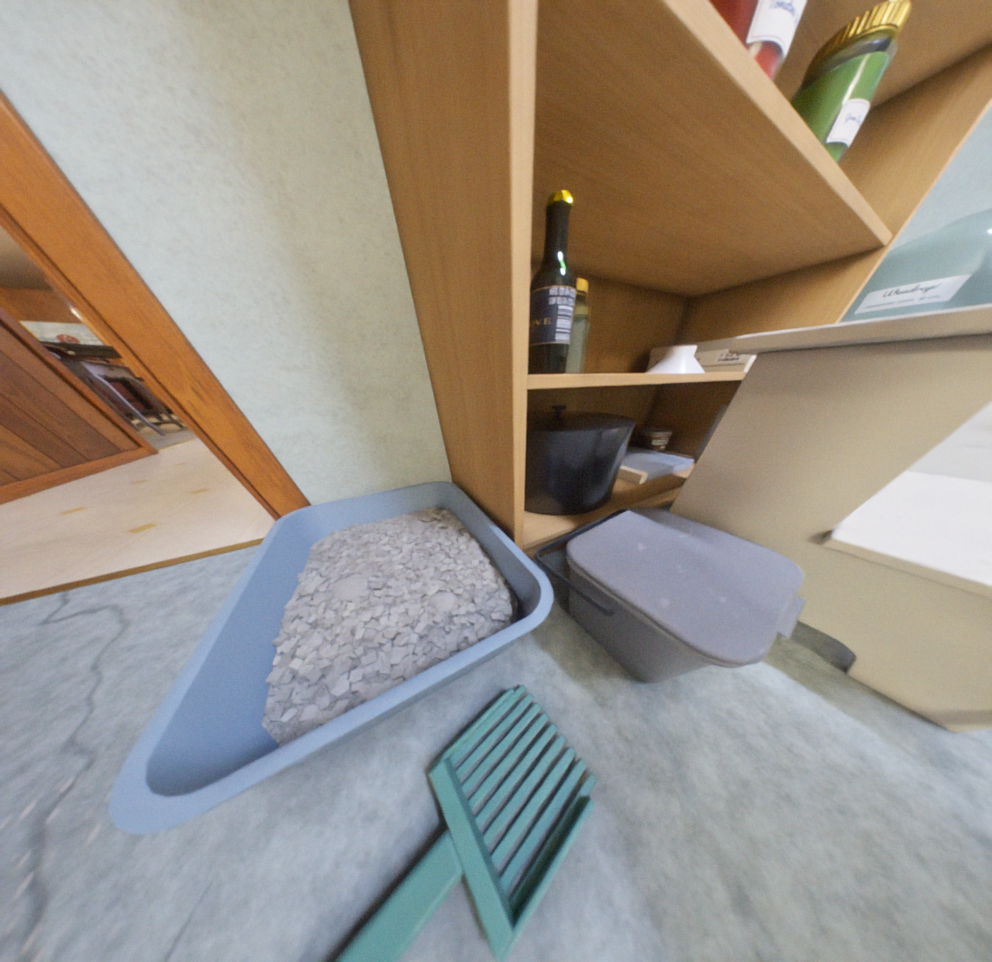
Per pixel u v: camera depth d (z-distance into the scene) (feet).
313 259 1.156
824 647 1.064
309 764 0.776
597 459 1.408
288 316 1.218
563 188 0.974
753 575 0.807
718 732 0.819
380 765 0.770
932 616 0.743
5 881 0.602
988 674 0.703
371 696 0.787
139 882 0.596
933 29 1.083
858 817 0.655
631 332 2.265
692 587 0.768
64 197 0.806
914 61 1.193
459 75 0.551
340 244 1.170
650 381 1.147
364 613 1.074
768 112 0.721
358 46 0.912
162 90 0.809
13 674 1.052
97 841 0.653
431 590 1.164
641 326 2.282
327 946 0.522
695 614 0.680
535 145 0.793
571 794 0.705
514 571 1.171
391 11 0.678
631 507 1.837
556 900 0.562
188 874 0.604
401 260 1.299
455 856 0.578
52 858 0.631
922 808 0.666
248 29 0.819
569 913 0.548
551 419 1.512
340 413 1.551
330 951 0.518
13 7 0.667
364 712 0.598
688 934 0.524
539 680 0.977
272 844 0.642
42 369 3.595
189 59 0.802
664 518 1.149
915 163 1.355
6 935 0.542
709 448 1.043
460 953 0.512
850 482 0.770
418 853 0.623
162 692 0.973
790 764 0.748
